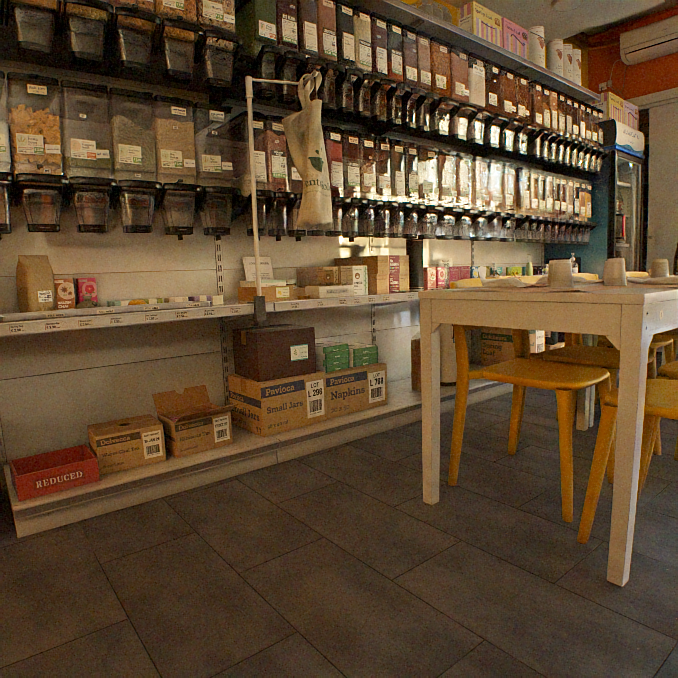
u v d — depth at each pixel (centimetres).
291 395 221.7
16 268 168.9
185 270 234.2
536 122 311.2
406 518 162.5
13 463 169.0
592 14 343.6
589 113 370.5
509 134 295.0
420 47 241.4
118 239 207.9
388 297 240.6
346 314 289.6
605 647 100.7
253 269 245.5
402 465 208.2
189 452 194.7
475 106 276.1
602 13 341.7
